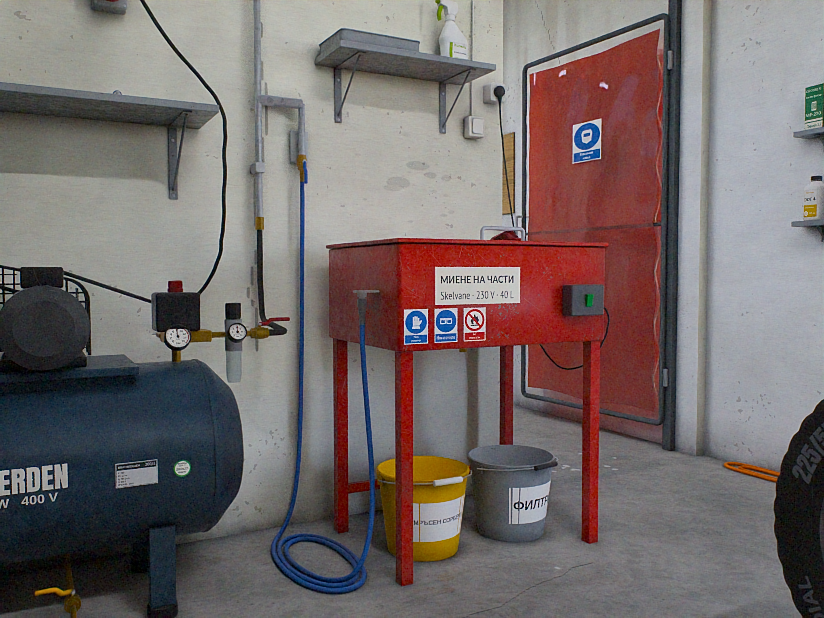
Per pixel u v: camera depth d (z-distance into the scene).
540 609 1.768
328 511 2.428
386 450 2.521
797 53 2.829
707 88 3.187
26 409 1.588
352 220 2.427
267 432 2.320
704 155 3.195
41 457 1.556
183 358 2.189
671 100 3.285
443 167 2.582
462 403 2.659
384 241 1.904
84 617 1.732
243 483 2.290
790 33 2.853
